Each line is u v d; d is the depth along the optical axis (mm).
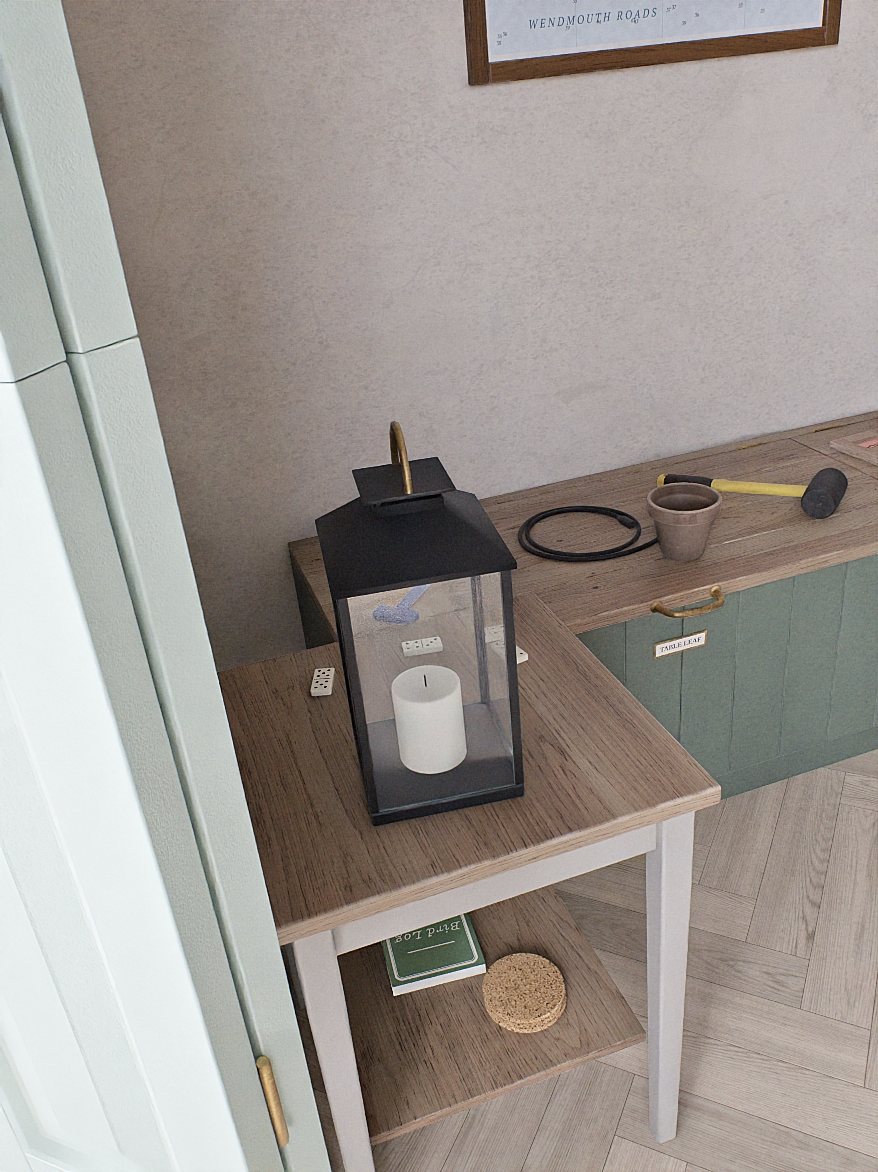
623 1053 1335
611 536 1679
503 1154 1228
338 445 1757
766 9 1670
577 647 1193
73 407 313
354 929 915
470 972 1251
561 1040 1162
